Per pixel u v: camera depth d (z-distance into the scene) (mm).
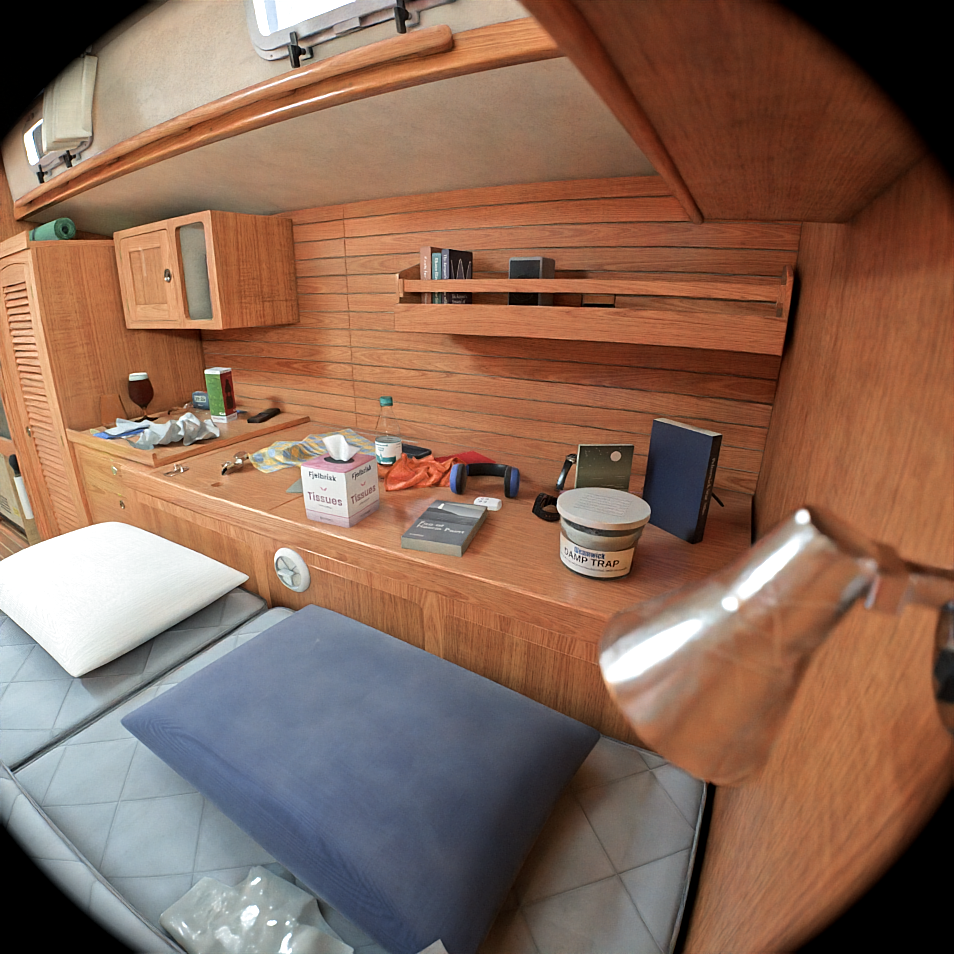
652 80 188
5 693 742
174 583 919
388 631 923
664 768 673
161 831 559
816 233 712
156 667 850
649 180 1090
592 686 735
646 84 193
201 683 658
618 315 1022
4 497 2461
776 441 903
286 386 1874
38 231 1540
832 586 116
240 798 522
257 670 671
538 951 454
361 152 1118
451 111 900
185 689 653
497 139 1001
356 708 604
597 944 459
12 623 927
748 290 908
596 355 1281
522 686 803
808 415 578
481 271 1362
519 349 1378
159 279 1570
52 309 1507
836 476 382
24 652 847
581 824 595
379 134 1019
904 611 198
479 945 410
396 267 1485
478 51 714
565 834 582
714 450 892
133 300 1671
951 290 190
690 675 133
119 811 578
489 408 1481
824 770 246
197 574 960
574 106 837
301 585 993
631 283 1009
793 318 929
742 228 1031
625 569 827
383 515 1076
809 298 719
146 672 836
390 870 442
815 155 263
